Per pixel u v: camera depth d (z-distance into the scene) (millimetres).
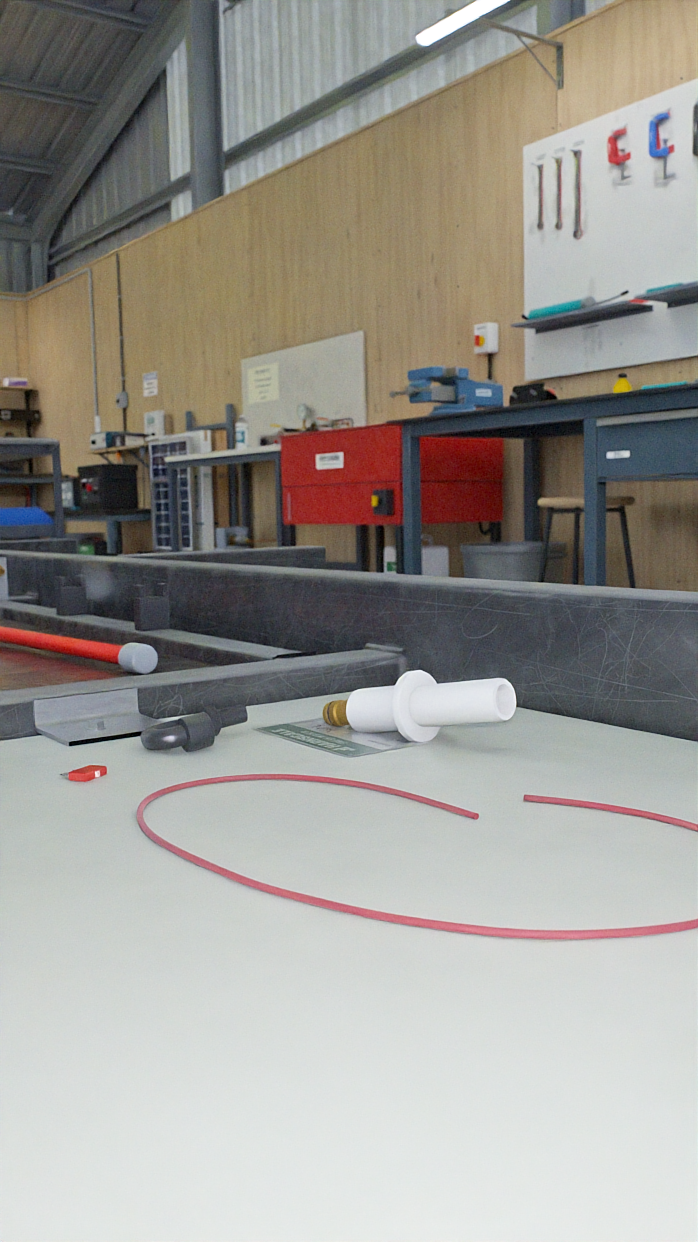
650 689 697
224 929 379
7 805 546
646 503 4132
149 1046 298
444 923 372
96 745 682
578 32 4222
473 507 4585
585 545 3455
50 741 697
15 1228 223
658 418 3149
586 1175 236
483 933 367
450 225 4898
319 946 363
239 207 6356
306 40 6118
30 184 9024
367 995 326
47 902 409
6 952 364
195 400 6975
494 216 4669
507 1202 228
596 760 612
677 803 522
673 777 571
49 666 992
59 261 9282
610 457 3348
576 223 4238
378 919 383
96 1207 229
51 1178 240
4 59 7460
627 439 3290
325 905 395
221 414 6716
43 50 7439
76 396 8559
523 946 359
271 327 6176
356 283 5499
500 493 4665
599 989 326
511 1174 237
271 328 6177
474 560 4056
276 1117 262
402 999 322
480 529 4777
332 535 5844
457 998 322
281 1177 238
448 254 4924
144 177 7873
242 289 6400
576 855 449
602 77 4145
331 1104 267
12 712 720
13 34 7234
